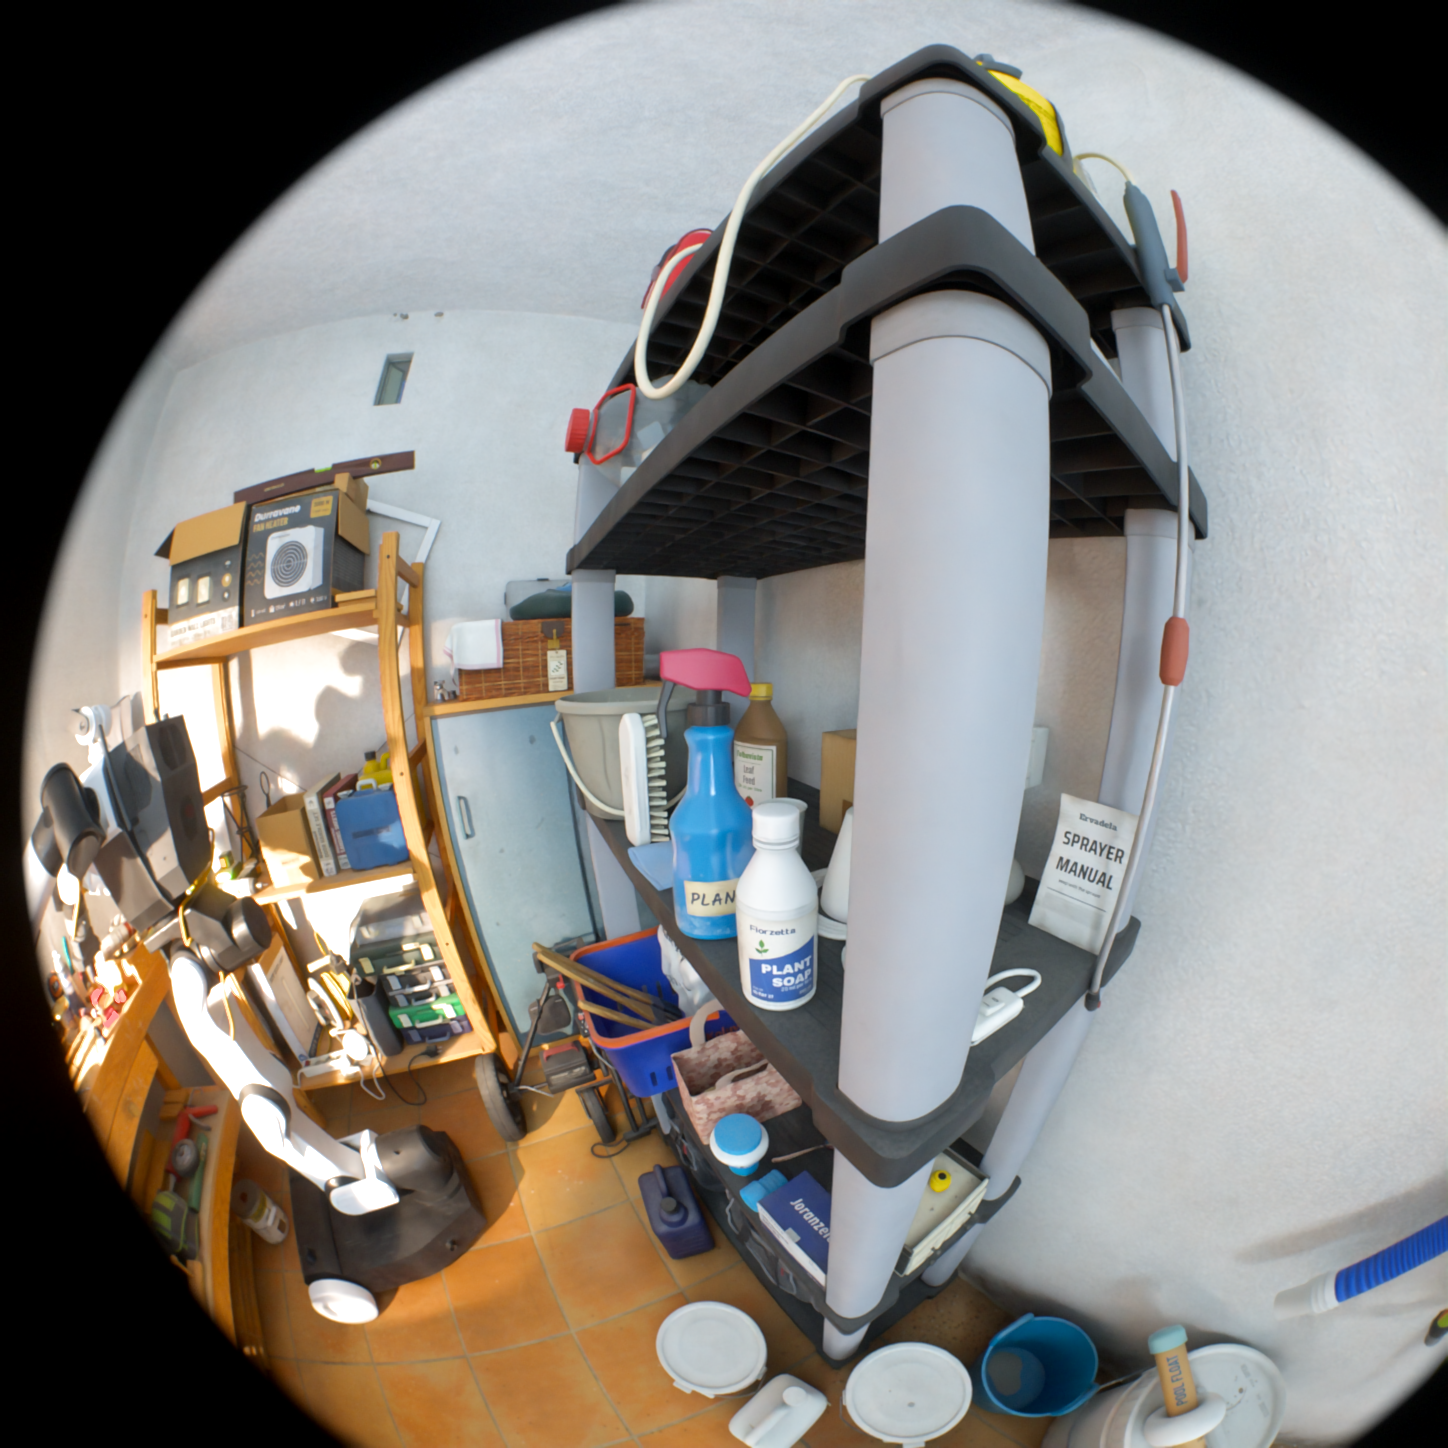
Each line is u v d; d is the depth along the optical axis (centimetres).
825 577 83.6
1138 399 28.2
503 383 103.1
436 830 132.2
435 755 104.5
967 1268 81.0
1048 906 44.0
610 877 90.1
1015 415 13.6
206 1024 26.2
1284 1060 34.3
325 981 93.0
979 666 16.1
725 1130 62.0
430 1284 47.7
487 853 120.3
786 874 30.6
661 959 99.2
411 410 85.2
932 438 13.8
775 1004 32.5
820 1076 27.3
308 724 94.8
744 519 50.8
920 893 18.7
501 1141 102.7
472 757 111.8
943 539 14.8
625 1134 114.4
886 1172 22.0
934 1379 43.3
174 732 27.3
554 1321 54.4
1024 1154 54.7
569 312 101.5
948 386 13.0
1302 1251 25.3
